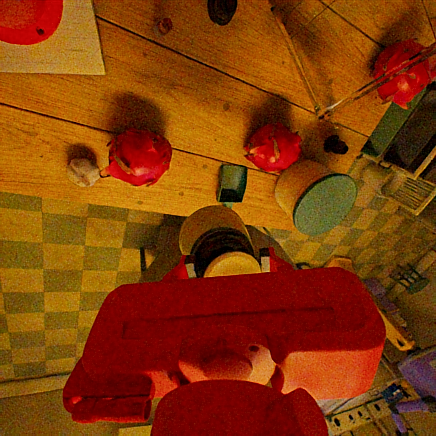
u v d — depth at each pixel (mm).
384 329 129
